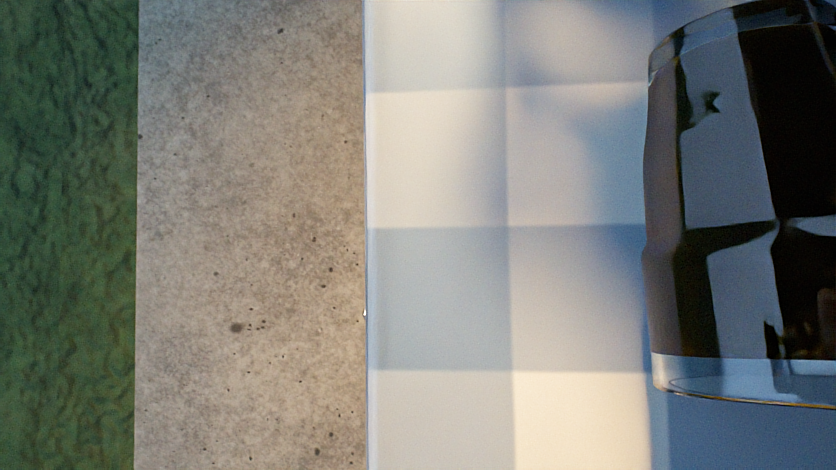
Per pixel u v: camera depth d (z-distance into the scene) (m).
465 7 0.232
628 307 0.221
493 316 0.225
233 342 0.995
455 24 0.232
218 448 0.988
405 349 0.227
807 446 0.213
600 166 0.224
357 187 0.992
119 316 1.014
